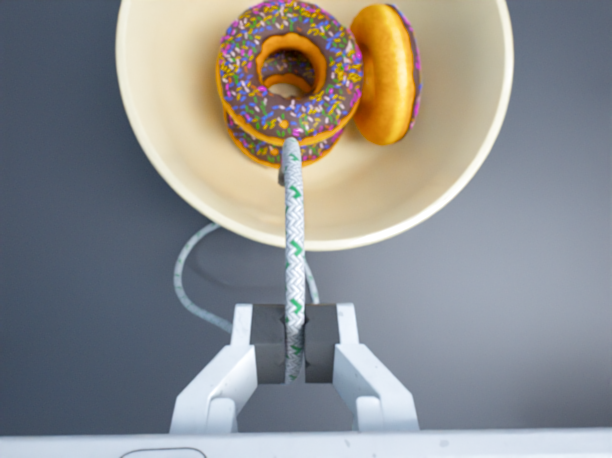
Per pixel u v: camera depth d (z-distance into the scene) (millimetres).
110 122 433
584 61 458
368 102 402
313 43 347
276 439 102
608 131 458
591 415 449
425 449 100
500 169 451
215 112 413
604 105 458
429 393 441
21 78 429
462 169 319
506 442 102
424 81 399
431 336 443
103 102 433
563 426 447
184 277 432
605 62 460
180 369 430
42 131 429
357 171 428
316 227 339
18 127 428
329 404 436
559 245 452
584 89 458
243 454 99
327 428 435
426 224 446
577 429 106
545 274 450
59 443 101
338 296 439
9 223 425
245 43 332
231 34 333
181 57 371
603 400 450
